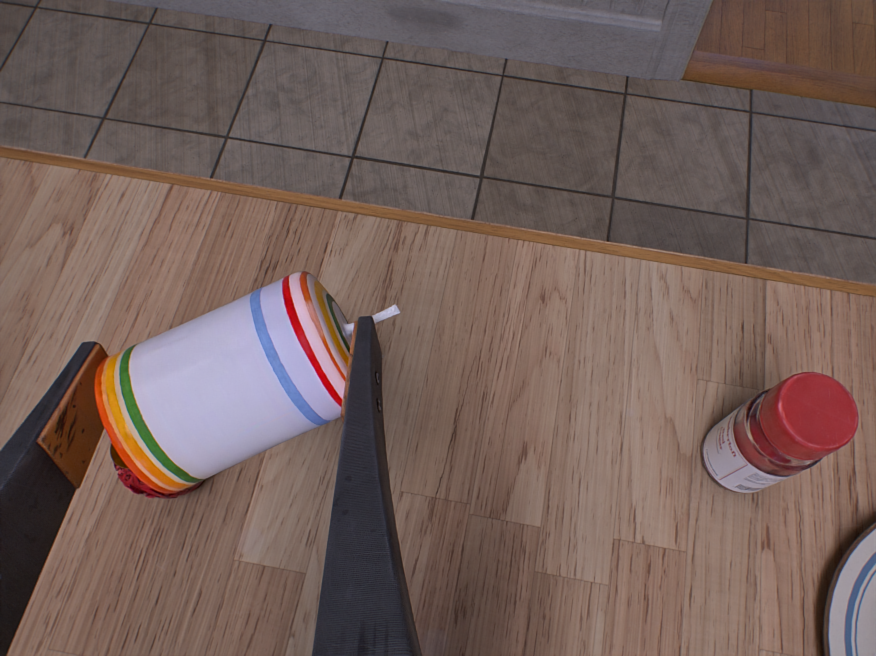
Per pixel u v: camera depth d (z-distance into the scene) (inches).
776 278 17.56
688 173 62.24
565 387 16.40
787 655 14.26
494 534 15.09
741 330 17.02
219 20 68.48
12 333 16.73
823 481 15.63
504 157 62.62
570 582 14.74
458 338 16.83
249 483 15.43
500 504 15.34
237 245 17.73
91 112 63.94
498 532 15.11
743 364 16.68
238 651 14.14
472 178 61.74
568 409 16.19
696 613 14.54
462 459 15.71
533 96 65.33
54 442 5.96
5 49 66.69
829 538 15.16
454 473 15.58
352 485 5.10
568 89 65.72
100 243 17.70
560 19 61.56
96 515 15.13
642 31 61.31
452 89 65.52
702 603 14.61
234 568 14.75
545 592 14.65
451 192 61.14
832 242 59.71
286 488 15.40
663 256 17.75
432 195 60.98
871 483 15.63
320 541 14.98
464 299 17.24
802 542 15.12
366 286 17.34
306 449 15.74
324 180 61.44
